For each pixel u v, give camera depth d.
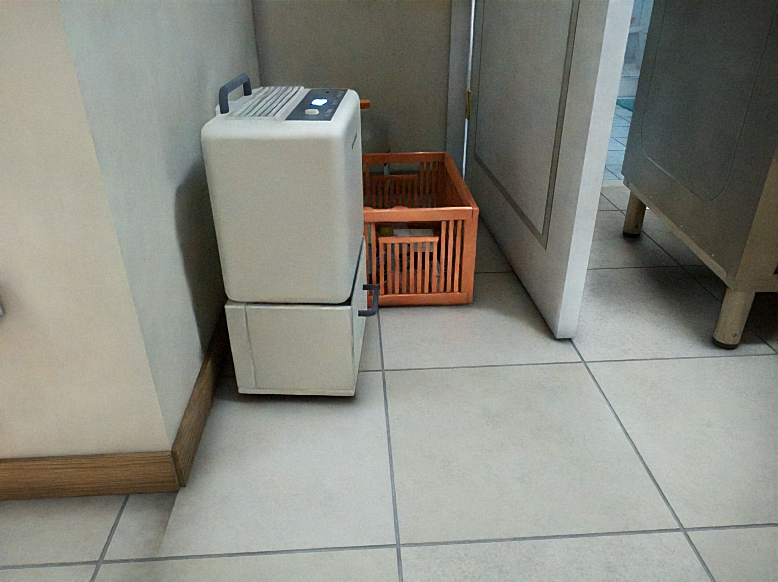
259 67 1.831
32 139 0.640
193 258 1.022
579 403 1.066
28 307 0.739
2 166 0.652
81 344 0.769
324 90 1.044
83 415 0.826
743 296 1.146
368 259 1.325
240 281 0.948
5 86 0.613
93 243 0.703
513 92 1.425
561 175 1.160
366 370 1.159
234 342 1.007
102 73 0.676
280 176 0.859
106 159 0.678
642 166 1.514
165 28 0.912
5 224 0.685
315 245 0.911
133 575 0.772
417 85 1.885
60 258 0.709
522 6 1.326
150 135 0.828
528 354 1.201
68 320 0.751
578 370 1.152
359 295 1.100
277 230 0.902
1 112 0.625
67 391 0.804
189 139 1.024
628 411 1.046
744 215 1.068
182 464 0.891
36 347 0.768
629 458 0.947
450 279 1.340
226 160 0.852
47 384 0.797
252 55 1.709
